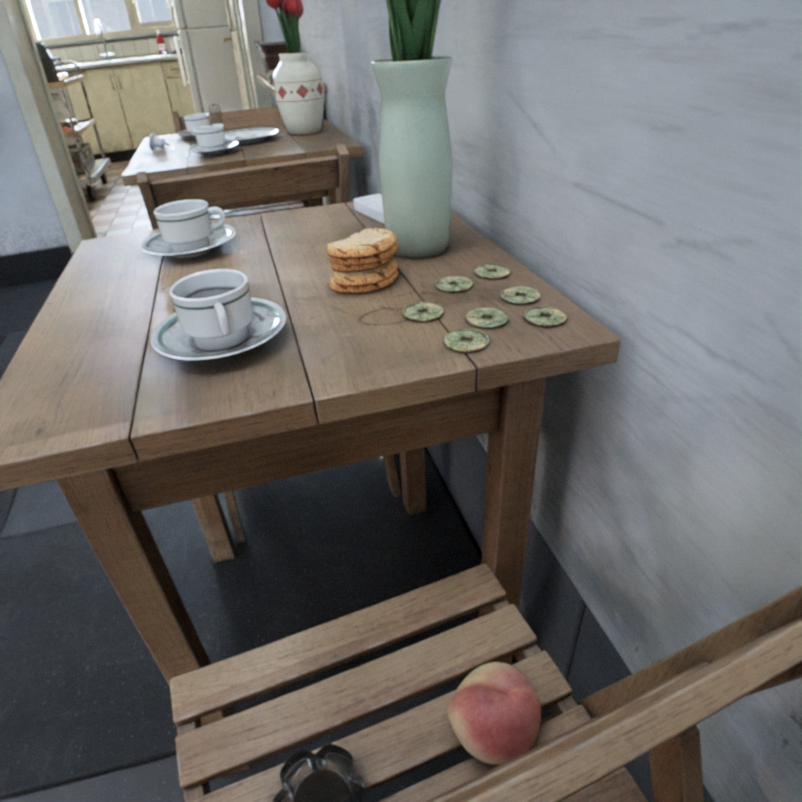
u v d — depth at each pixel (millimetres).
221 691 560
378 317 632
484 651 585
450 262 760
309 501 1449
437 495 1446
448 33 875
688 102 449
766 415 440
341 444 620
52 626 1165
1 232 2712
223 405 502
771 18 360
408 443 647
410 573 1248
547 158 677
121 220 3736
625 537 681
